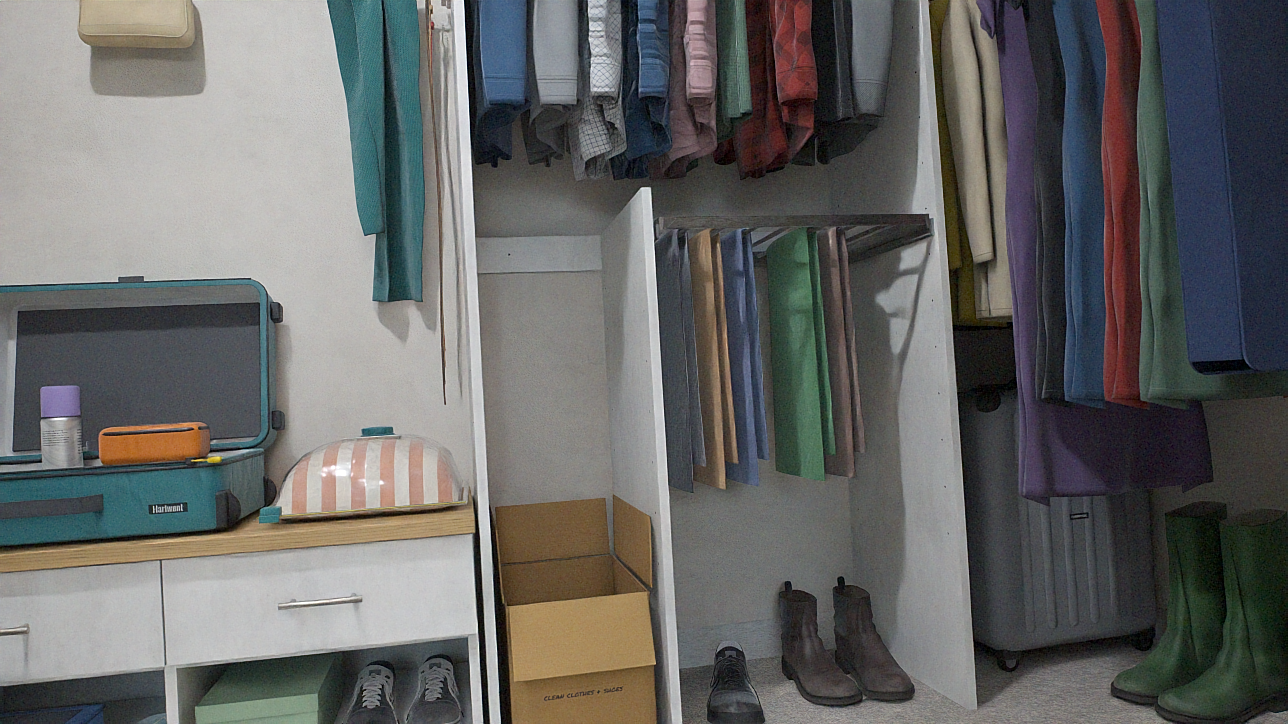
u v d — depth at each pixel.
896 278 1.931
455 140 2.056
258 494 1.687
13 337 1.811
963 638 1.734
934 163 1.763
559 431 2.077
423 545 1.482
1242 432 1.802
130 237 1.896
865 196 2.055
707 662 2.114
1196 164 1.202
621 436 1.956
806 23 1.669
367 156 1.879
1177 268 1.371
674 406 1.800
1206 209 1.189
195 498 1.424
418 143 1.935
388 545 1.469
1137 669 1.737
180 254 1.916
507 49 1.563
